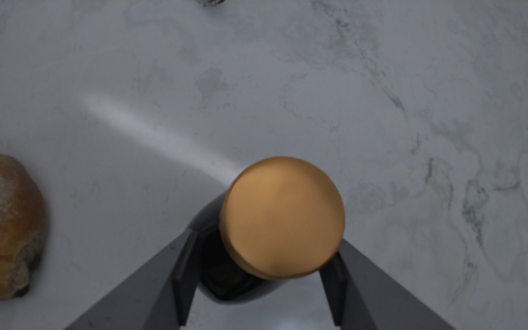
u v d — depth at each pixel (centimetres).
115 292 7.2
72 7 24.8
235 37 25.9
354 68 26.6
